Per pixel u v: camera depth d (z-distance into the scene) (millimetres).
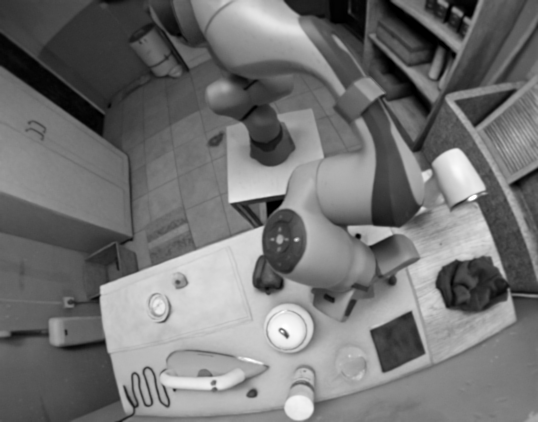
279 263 249
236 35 192
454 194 286
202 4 182
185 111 2057
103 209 1591
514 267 462
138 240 1892
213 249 672
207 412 577
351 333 515
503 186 446
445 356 422
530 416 127
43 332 1158
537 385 160
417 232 507
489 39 437
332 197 252
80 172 1431
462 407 241
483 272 385
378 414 353
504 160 587
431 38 837
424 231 502
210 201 1741
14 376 889
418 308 471
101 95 2545
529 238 393
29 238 1297
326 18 1828
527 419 127
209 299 644
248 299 612
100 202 1576
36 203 1023
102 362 1589
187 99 2094
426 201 406
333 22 1771
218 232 1667
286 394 529
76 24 1529
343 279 281
